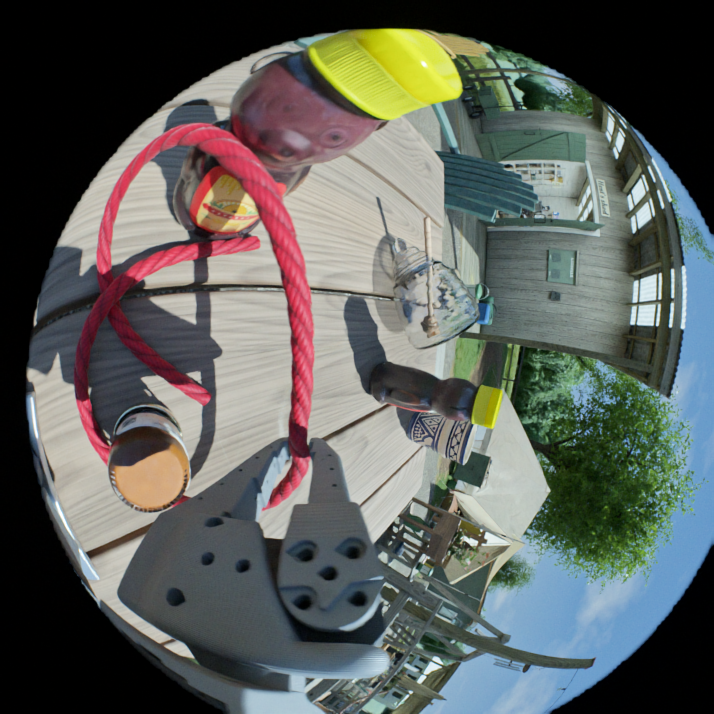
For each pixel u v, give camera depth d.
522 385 38.900
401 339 0.309
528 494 5.659
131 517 0.077
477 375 4.736
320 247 0.167
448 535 1.872
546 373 36.411
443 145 1.582
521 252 3.194
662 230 0.929
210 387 0.123
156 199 0.059
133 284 0.062
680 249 0.802
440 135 1.490
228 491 0.061
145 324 0.081
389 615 1.169
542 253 2.985
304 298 0.074
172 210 0.071
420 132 1.237
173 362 0.100
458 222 2.232
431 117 1.283
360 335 0.237
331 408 0.224
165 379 0.094
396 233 0.246
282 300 0.153
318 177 0.141
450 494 5.036
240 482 0.067
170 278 0.087
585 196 3.628
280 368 0.166
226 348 0.127
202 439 0.123
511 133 1.942
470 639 0.989
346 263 0.196
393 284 0.266
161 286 0.088
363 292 0.237
